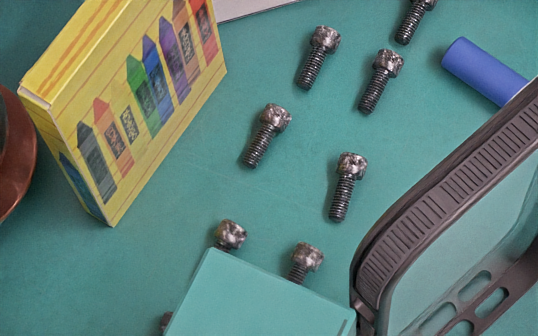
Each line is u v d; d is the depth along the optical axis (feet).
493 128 0.778
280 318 0.757
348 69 1.404
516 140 0.770
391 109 1.381
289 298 0.761
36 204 1.366
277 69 1.410
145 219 1.351
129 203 1.353
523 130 0.773
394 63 1.369
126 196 1.333
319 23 1.429
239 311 0.760
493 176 0.762
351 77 1.400
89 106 1.130
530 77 1.385
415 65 1.400
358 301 0.863
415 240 0.751
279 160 1.367
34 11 1.461
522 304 1.286
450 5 1.426
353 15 1.430
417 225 0.753
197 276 0.771
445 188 0.761
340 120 1.380
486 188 0.760
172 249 1.335
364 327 0.880
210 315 0.761
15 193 1.333
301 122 1.383
